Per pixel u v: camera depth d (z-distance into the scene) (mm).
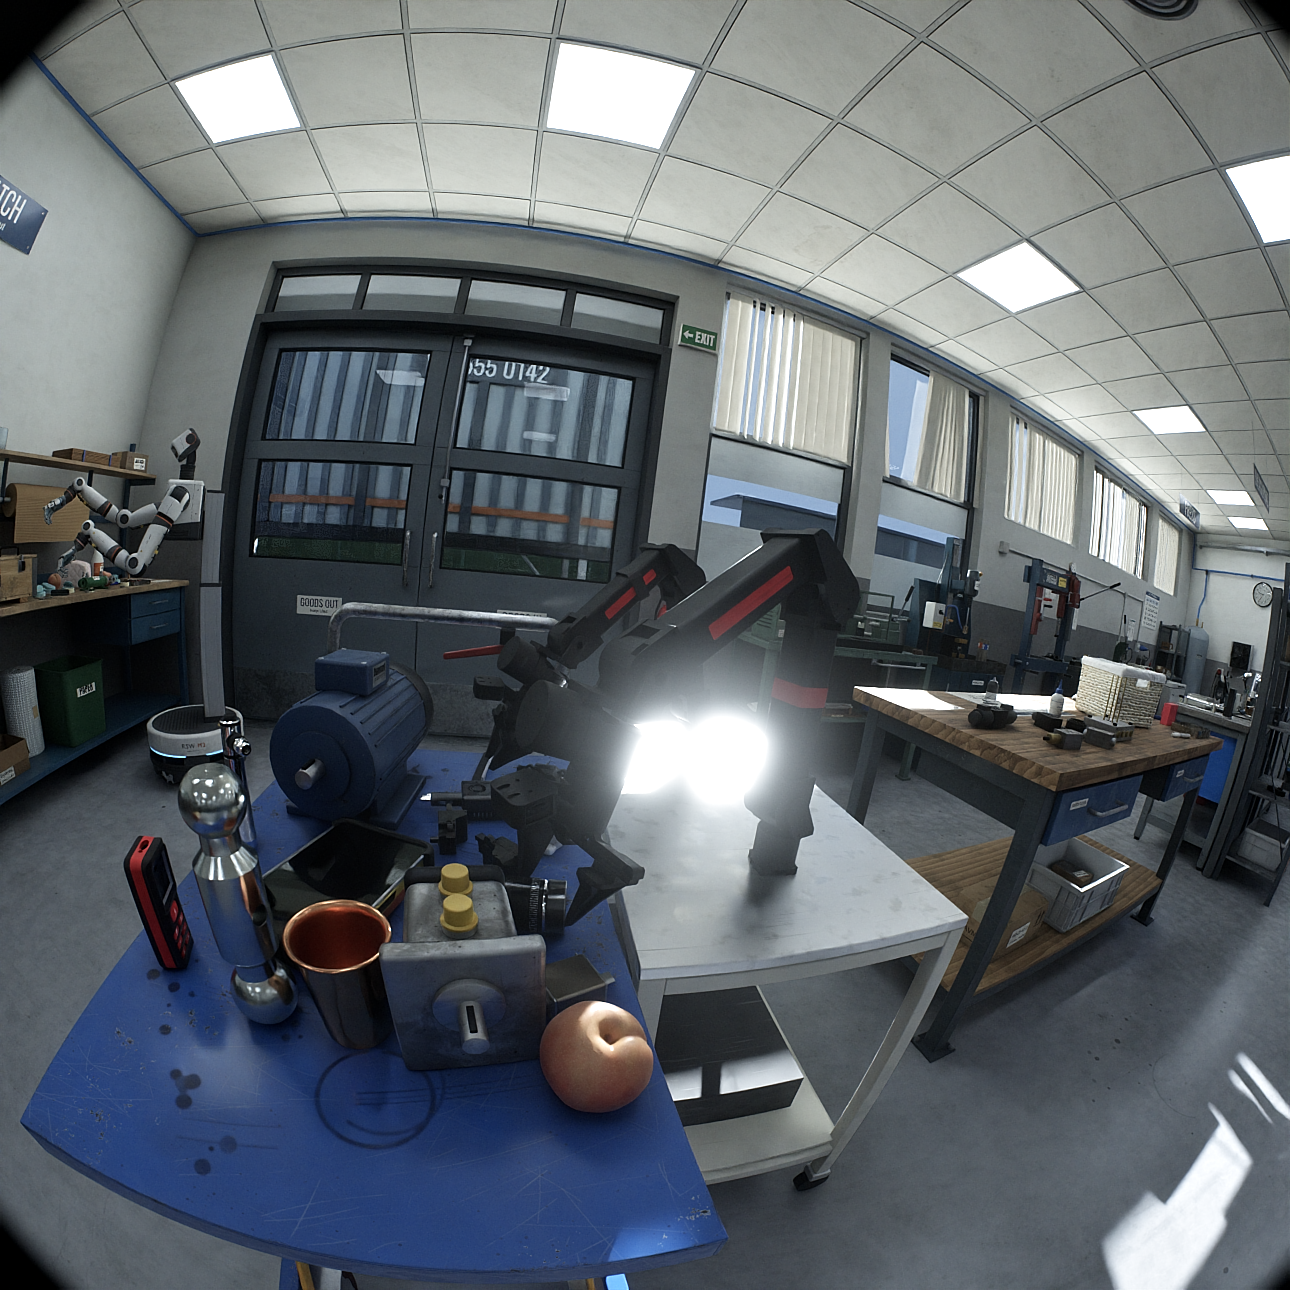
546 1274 148
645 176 1908
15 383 773
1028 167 1207
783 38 934
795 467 3285
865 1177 671
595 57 1100
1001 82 821
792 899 579
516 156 1729
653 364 2901
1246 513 3596
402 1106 238
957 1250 438
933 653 3281
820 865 665
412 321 2345
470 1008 263
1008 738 1072
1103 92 607
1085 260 1623
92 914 785
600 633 861
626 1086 258
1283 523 3213
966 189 1514
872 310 2922
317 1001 259
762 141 1558
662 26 935
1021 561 3921
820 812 843
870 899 584
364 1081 248
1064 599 3700
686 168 1821
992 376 3361
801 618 579
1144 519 4749
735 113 1399
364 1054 271
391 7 647
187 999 240
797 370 3089
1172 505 4568
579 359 2775
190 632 2264
